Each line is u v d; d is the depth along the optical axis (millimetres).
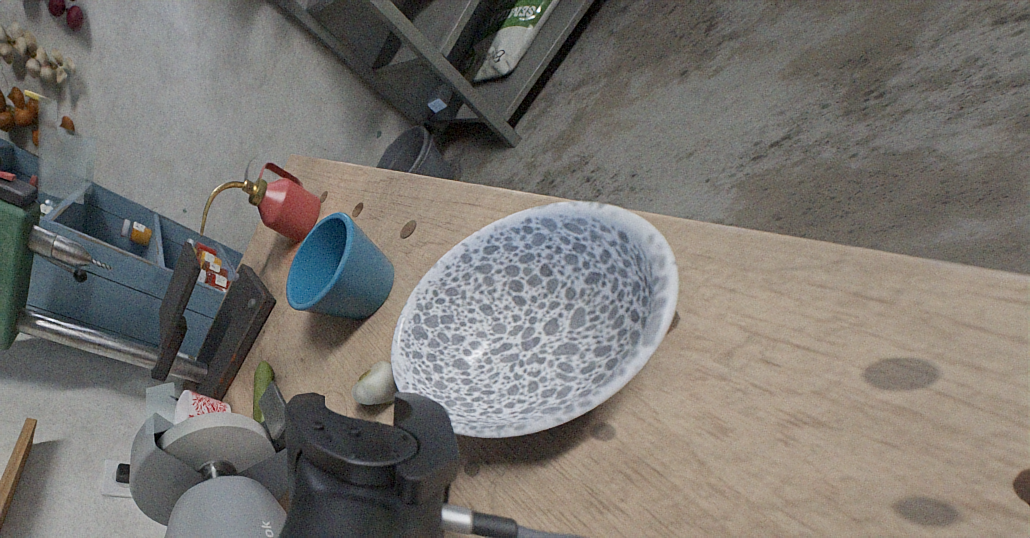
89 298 899
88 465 682
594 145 1011
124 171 1400
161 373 754
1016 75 533
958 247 540
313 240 416
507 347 263
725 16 834
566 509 212
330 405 429
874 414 137
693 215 800
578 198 1014
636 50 976
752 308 169
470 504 260
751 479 158
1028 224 502
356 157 1535
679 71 884
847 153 645
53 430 711
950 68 580
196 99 1308
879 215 603
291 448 196
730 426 167
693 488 172
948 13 592
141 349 730
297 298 420
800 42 725
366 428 168
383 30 1293
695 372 180
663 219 205
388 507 130
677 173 841
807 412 150
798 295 159
